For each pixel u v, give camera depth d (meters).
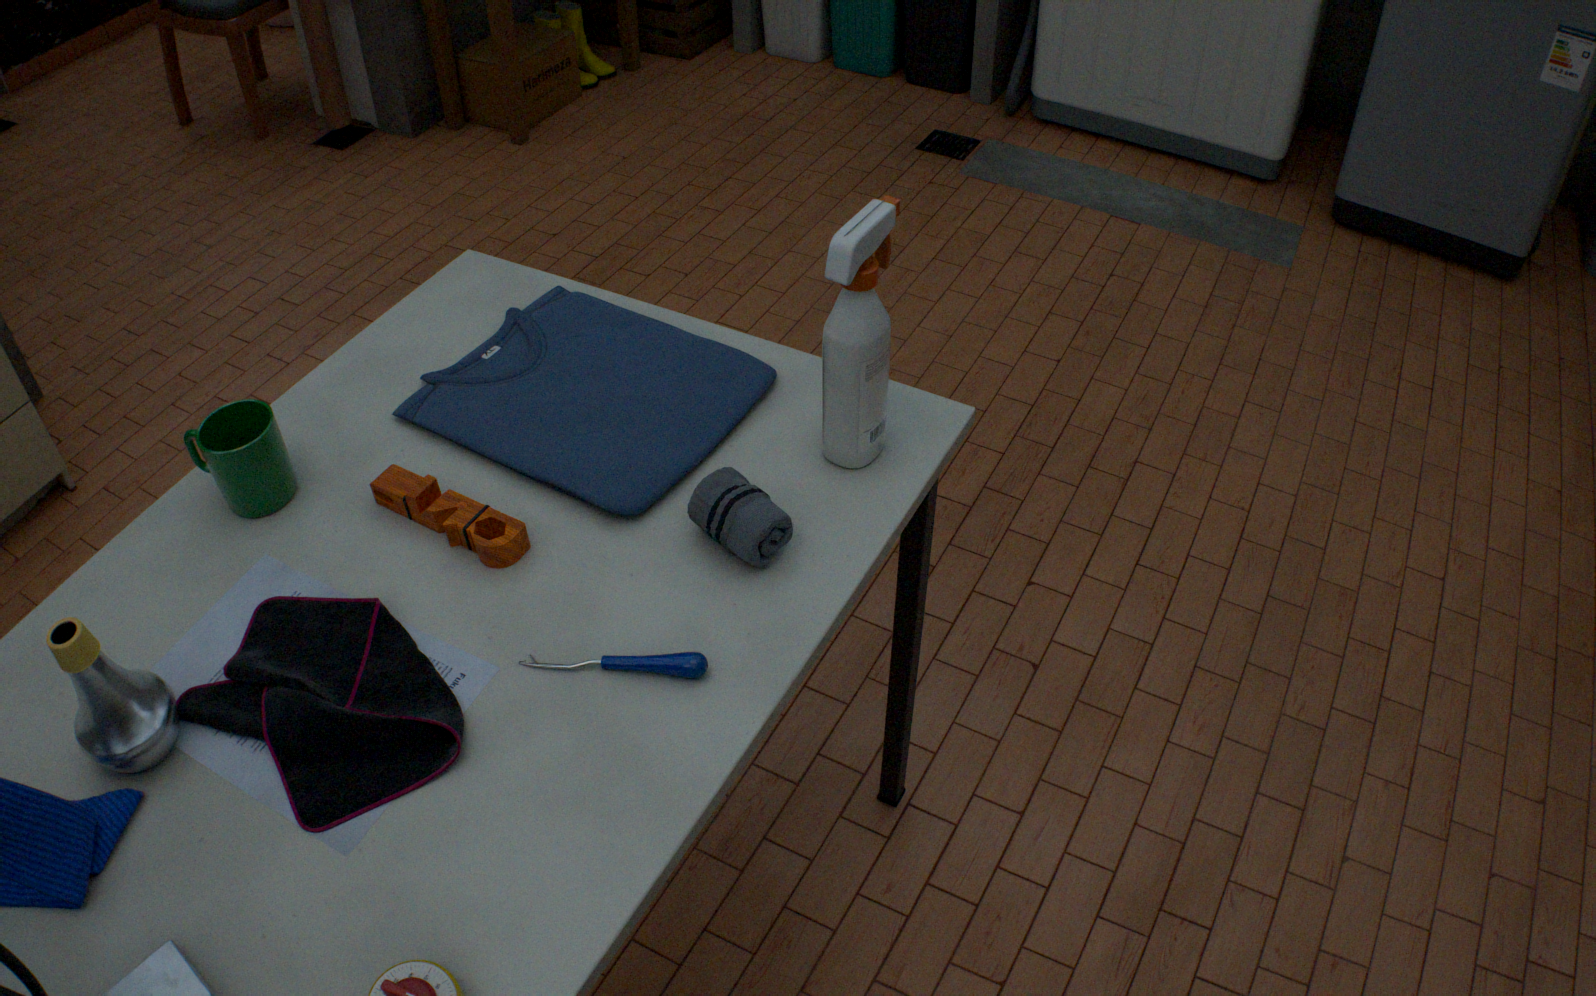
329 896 0.806
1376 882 1.583
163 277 2.821
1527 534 2.098
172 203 3.118
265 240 2.928
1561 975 1.447
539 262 2.793
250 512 1.085
